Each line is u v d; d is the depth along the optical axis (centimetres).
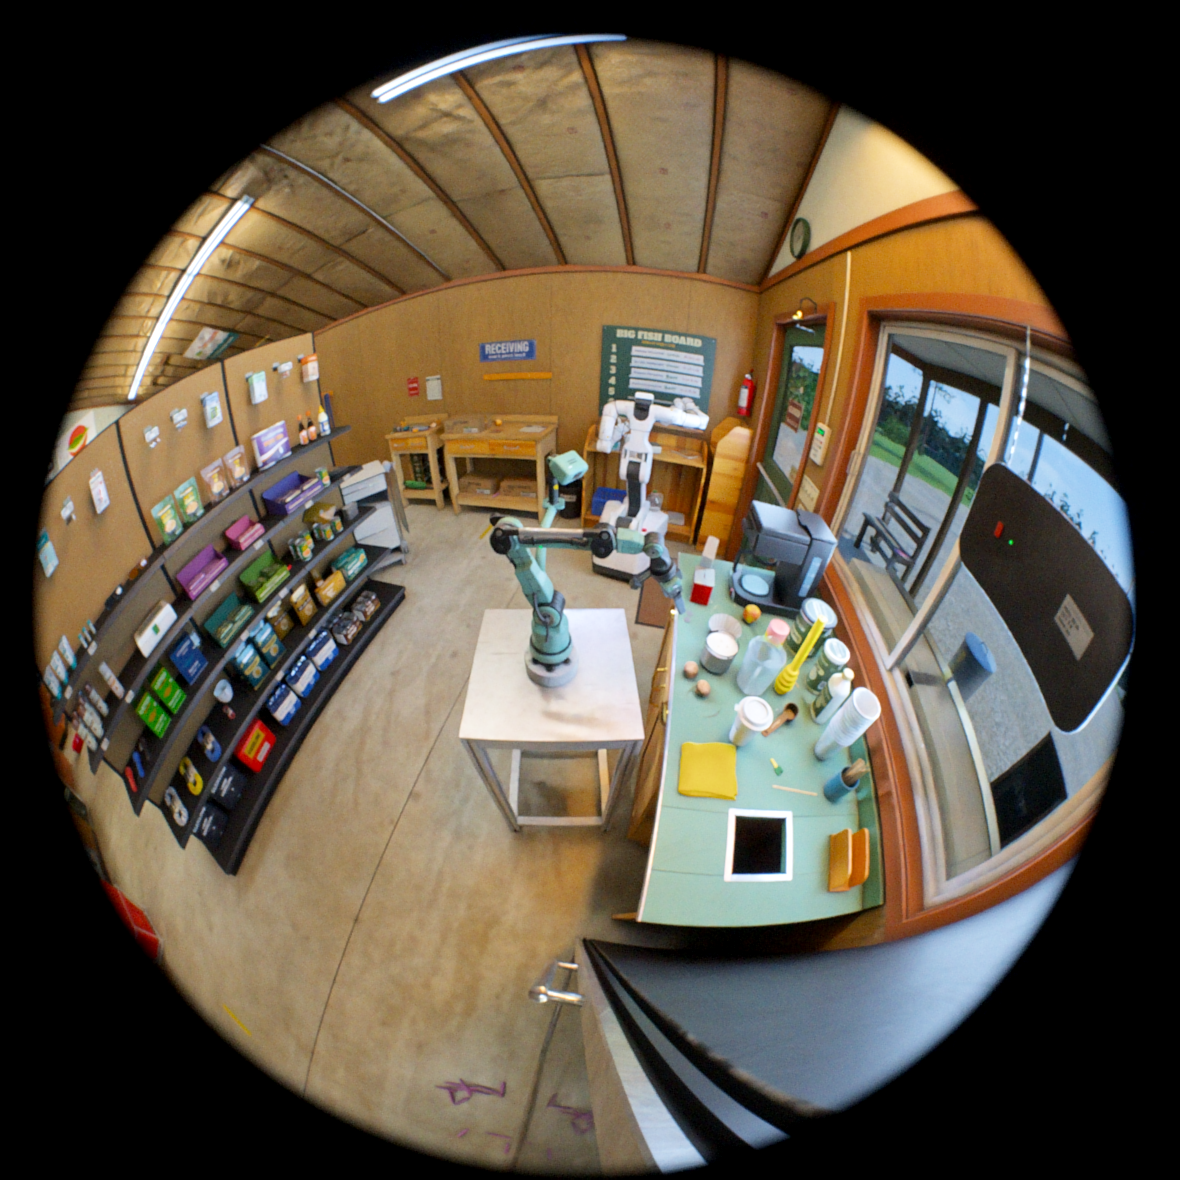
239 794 108.3
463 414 307.3
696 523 335.2
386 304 244.6
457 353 282.7
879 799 56.3
